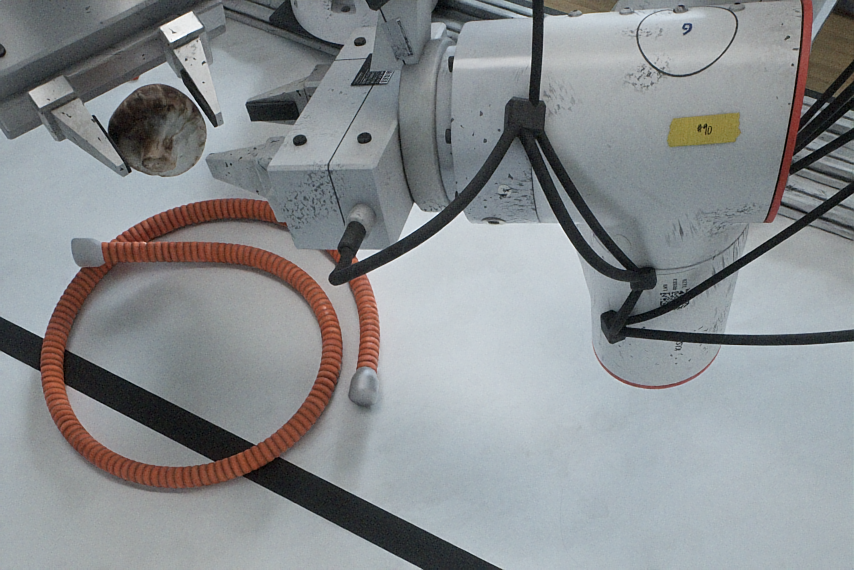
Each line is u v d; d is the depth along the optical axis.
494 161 0.277
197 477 0.550
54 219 0.672
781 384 0.569
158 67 0.738
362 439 0.572
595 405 0.571
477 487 0.552
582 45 0.283
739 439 0.554
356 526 0.545
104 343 0.619
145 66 0.377
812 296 0.597
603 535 0.532
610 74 0.280
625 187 0.302
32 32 0.336
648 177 0.296
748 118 0.274
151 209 0.670
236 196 0.670
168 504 0.561
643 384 0.434
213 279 0.637
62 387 0.591
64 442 0.586
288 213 0.317
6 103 0.343
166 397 0.596
